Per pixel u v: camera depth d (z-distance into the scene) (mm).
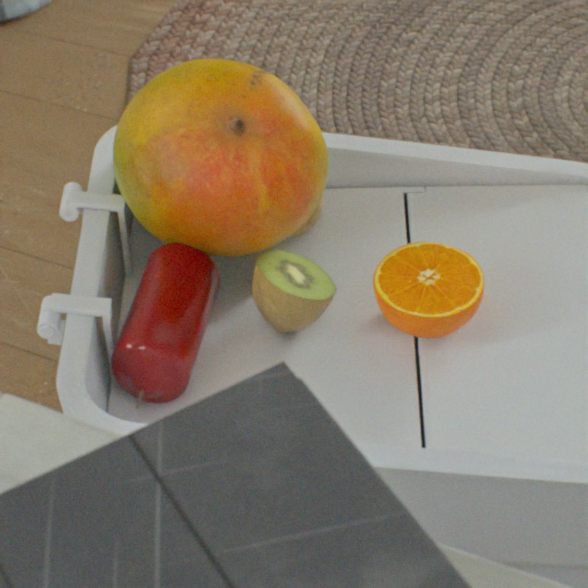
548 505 859
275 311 932
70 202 964
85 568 475
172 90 915
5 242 1847
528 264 999
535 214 1037
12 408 583
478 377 925
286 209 919
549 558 892
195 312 918
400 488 849
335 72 2079
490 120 1983
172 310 906
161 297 912
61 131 2012
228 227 915
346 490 495
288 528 484
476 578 516
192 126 901
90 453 512
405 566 471
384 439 890
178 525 487
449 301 928
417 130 1972
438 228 1029
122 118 949
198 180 900
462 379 924
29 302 1765
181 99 908
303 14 2192
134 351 888
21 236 1854
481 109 2002
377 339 952
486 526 871
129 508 493
